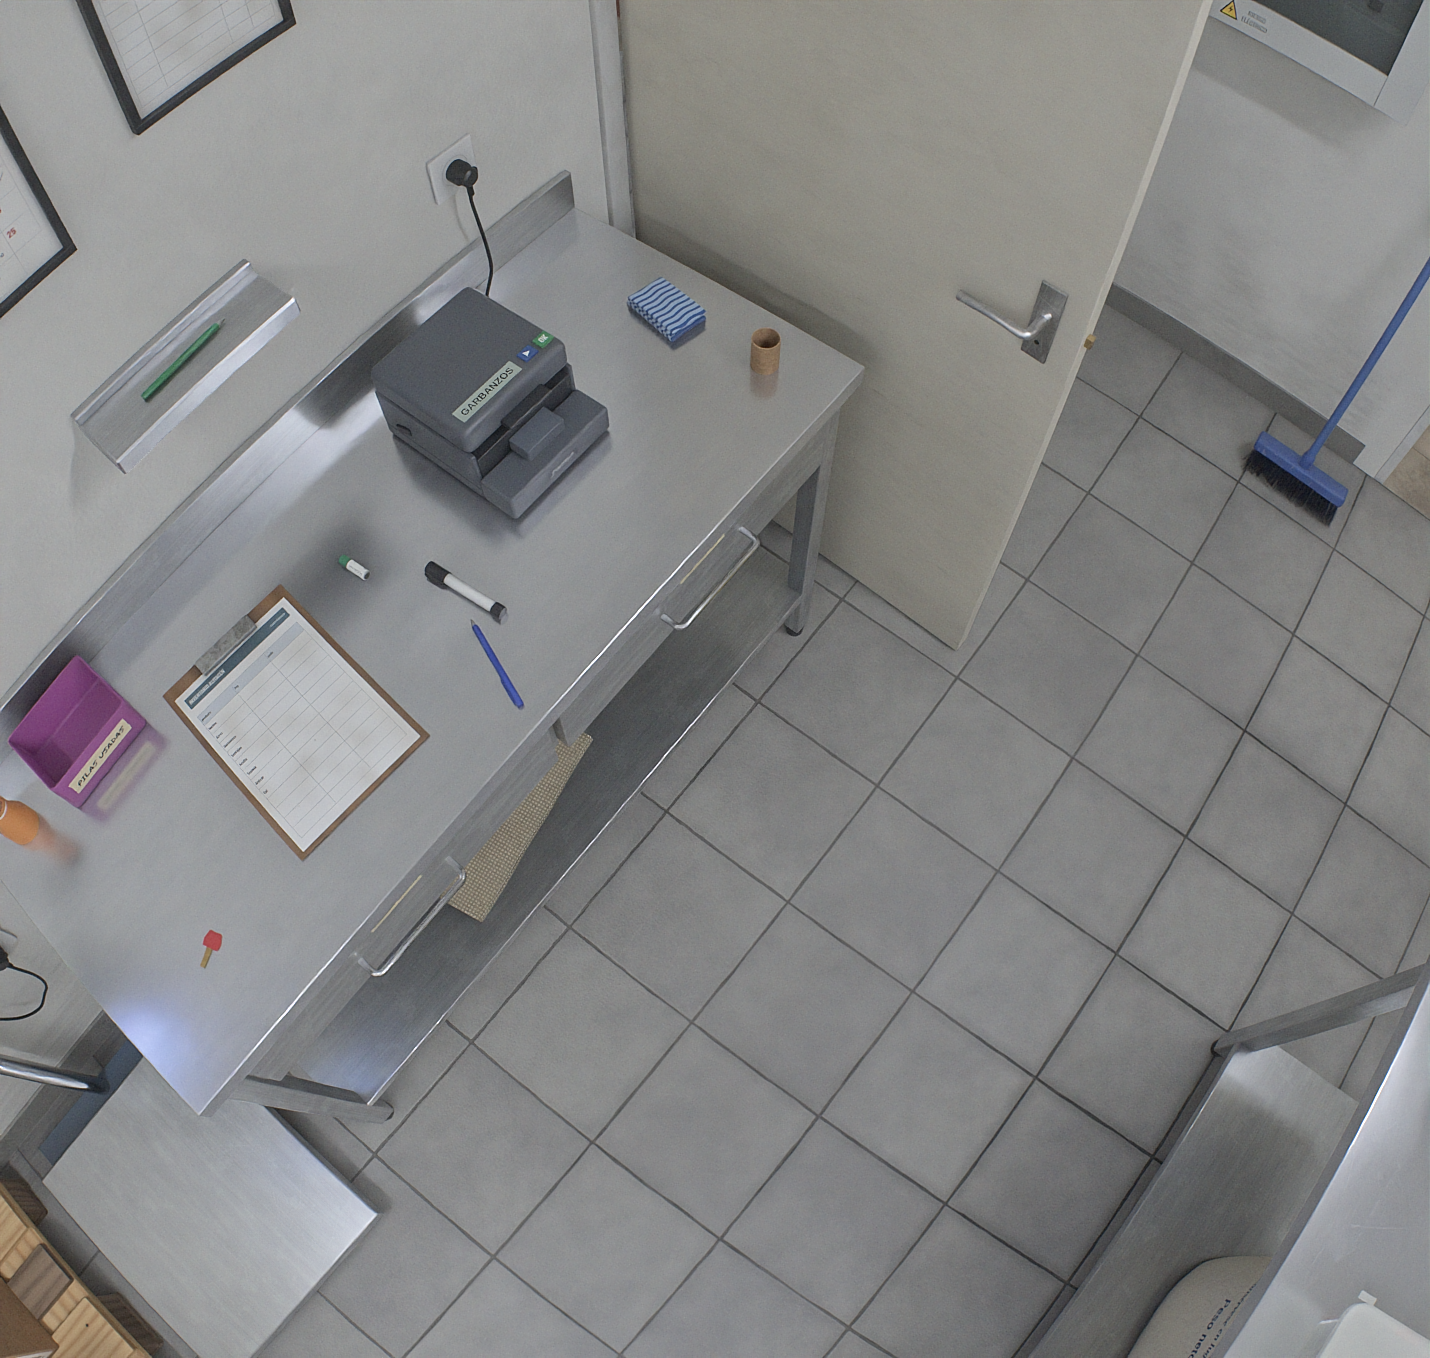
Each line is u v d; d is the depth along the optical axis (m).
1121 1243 1.735
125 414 1.214
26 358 1.094
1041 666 2.398
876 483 2.140
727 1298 1.845
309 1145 1.890
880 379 1.889
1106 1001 2.085
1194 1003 2.077
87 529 1.333
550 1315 1.824
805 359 1.666
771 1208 1.922
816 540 2.085
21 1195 1.802
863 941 2.146
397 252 1.549
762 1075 2.033
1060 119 1.231
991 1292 1.841
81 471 1.269
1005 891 2.186
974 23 1.200
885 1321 1.822
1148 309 2.767
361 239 1.468
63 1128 1.883
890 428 1.976
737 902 2.180
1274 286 2.433
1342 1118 1.811
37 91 0.897
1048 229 1.384
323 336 1.527
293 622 1.469
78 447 1.243
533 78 1.541
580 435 1.544
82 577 1.372
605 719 2.128
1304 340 2.487
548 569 1.509
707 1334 1.814
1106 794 2.272
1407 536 2.560
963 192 1.437
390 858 1.337
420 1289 1.837
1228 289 2.541
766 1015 2.084
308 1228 1.798
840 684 2.379
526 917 1.964
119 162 1.046
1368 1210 1.128
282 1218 1.803
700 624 2.213
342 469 1.581
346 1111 1.724
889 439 2.003
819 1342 1.806
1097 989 2.096
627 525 1.539
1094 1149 1.957
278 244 1.340
